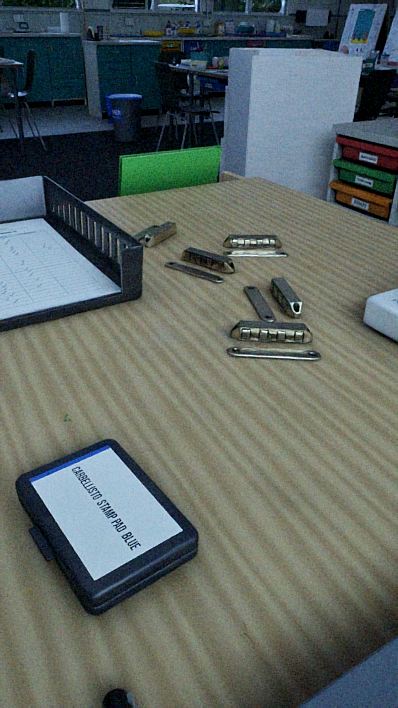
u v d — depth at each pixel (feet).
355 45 23.651
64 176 12.960
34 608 0.977
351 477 1.270
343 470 1.289
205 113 13.919
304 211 3.010
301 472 1.281
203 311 1.971
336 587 1.023
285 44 26.624
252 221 2.848
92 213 2.286
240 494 1.219
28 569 1.046
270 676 0.883
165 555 1.007
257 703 0.848
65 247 2.422
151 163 3.241
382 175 6.497
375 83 12.466
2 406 1.477
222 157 10.663
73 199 2.446
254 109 7.494
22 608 0.977
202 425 1.422
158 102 20.817
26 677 0.876
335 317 1.948
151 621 0.960
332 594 1.011
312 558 1.077
